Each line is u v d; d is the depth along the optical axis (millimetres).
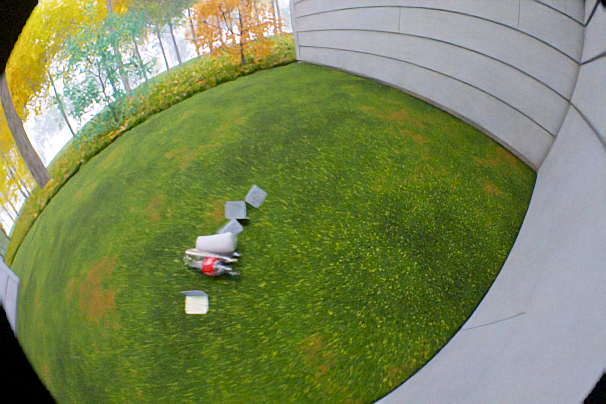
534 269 184
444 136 842
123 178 861
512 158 703
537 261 190
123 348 247
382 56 1266
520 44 400
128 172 900
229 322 371
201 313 381
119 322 304
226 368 288
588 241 65
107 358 192
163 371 243
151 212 635
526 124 582
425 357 281
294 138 890
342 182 667
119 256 480
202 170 792
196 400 210
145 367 233
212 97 1649
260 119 1083
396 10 902
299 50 2255
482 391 74
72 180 1119
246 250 512
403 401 166
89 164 1266
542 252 190
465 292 364
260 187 682
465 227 493
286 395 253
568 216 143
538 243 227
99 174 994
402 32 979
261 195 642
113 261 461
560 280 91
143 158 988
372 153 769
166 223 591
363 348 322
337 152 788
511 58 489
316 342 341
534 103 490
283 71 2009
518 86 535
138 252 500
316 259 484
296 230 549
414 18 841
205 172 778
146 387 187
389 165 711
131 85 37012
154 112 1910
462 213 529
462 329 269
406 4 808
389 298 395
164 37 33049
